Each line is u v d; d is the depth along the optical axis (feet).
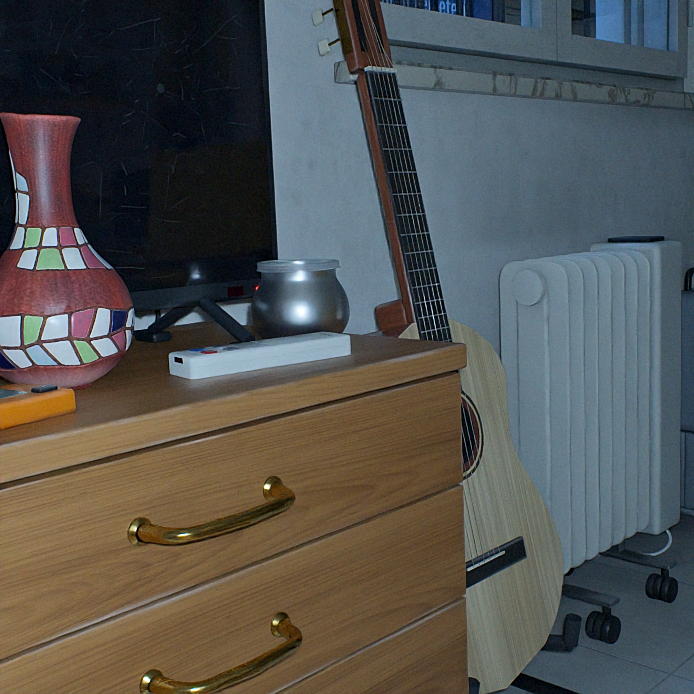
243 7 3.332
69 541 2.179
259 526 2.587
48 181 2.556
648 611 5.418
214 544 2.480
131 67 3.050
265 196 3.458
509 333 5.115
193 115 3.223
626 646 5.016
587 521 5.273
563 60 6.125
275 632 2.640
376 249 4.898
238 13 3.319
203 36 3.227
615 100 6.263
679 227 7.291
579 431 5.068
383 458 2.929
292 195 4.464
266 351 2.862
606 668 4.795
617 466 5.423
